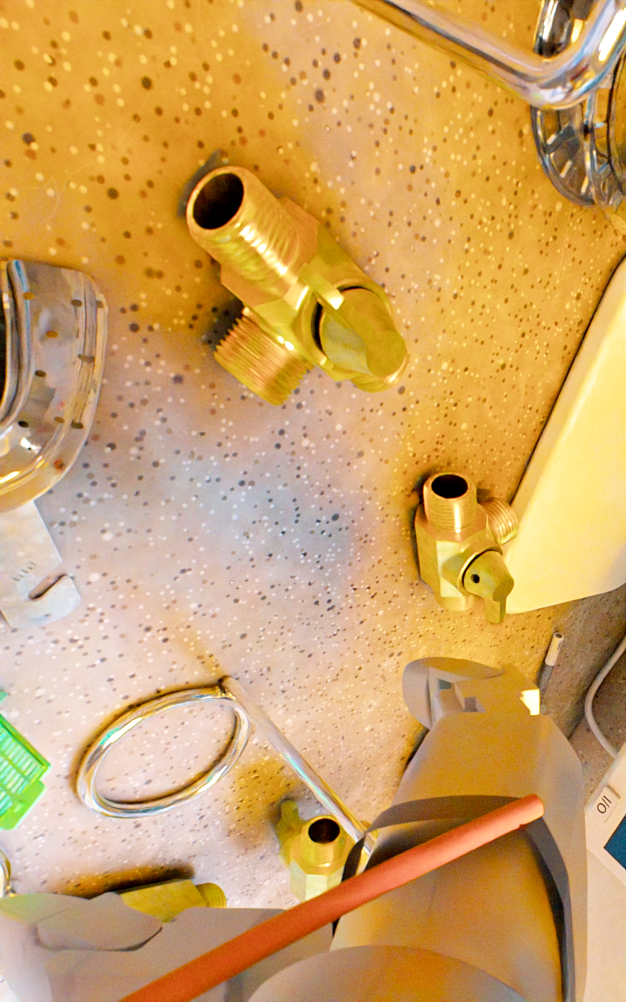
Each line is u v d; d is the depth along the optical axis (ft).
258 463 0.787
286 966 0.446
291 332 0.636
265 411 0.755
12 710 0.755
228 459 0.758
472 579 1.013
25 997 0.509
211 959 0.310
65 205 0.533
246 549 0.847
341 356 0.631
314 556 0.932
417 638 1.221
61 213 0.534
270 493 0.823
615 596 1.722
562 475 1.151
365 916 0.408
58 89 0.492
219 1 0.525
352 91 0.626
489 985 0.354
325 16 0.578
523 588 1.284
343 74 0.613
